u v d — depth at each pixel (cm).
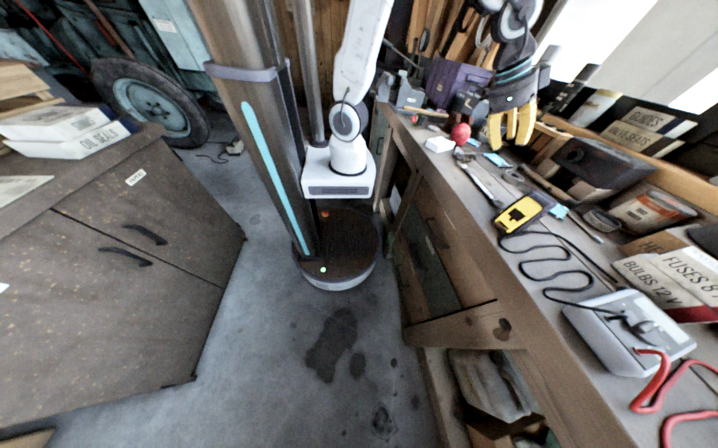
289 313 88.8
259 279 97.7
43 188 31.9
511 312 27.0
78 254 37.2
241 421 62.3
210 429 59.8
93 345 38.6
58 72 126.3
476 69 76.7
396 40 133.7
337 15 225.7
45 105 41.7
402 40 134.3
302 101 300.3
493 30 28.6
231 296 89.5
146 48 139.6
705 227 28.9
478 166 51.6
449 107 88.8
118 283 44.0
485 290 36.1
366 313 94.9
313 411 67.0
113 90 124.8
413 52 103.1
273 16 32.7
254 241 113.2
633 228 38.6
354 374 76.7
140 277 49.1
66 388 34.2
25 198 29.9
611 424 16.6
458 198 38.4
